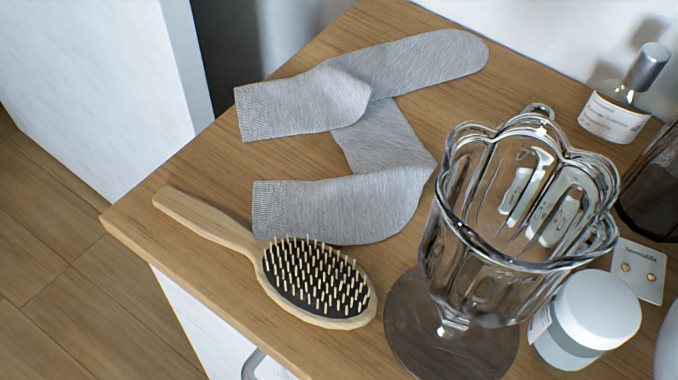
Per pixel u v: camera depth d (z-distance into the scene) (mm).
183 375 1191
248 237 473
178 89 703
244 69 1042
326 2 791
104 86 871
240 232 476
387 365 428
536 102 604
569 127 585
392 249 487
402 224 501
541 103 591
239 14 936
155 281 1312
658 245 507
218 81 1133
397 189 511
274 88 589
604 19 566
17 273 1304
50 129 1304
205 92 736
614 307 380
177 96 719
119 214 491
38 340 1217
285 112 571
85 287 1294
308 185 513
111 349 1214
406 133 564
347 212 502
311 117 569
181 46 653
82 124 1099
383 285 467
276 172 528
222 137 549
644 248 502
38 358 1195
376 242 488
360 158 539
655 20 537
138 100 817
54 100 1113
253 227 483
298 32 873
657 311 468
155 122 833
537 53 639
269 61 975
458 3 658
